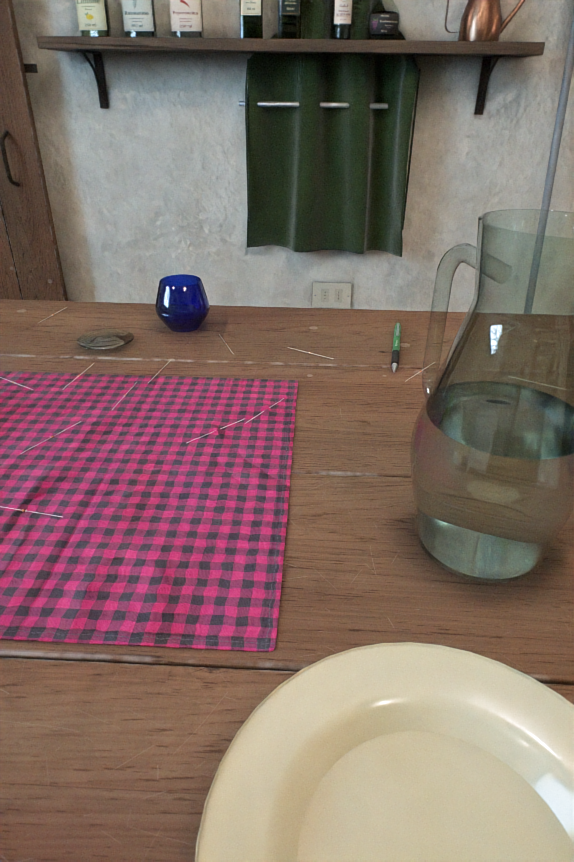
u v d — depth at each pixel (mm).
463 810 248
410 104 1599
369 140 1690
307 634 332
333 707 275
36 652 320
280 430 523
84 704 294
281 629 335
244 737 259
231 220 1890
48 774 264
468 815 246
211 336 714
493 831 241
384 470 474
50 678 306
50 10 1626
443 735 276
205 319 764
